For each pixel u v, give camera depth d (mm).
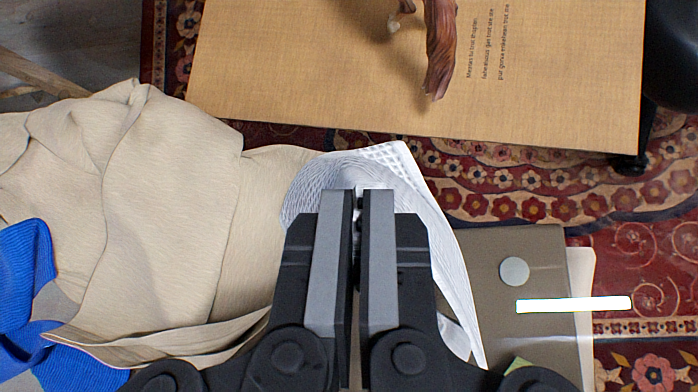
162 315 359
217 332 344
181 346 346
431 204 348
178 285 355
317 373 72
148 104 389
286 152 376
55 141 393
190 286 357
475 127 363
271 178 381
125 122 380
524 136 355
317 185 246
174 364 74
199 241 368
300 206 287
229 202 373
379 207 100
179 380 72
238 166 373
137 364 363
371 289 84
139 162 371
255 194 380
